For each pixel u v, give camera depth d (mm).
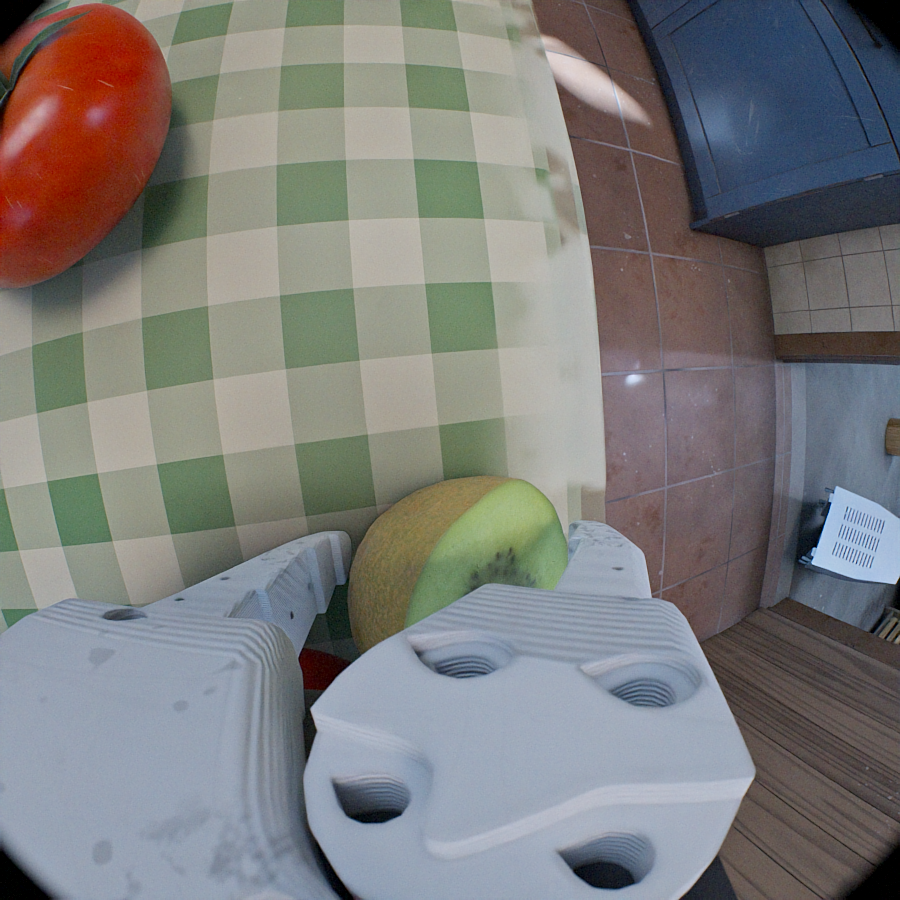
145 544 98
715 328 1106
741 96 703
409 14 97
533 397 123
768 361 1196
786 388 1242
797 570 1406
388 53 98
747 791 619
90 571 93
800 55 485
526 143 114
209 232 94
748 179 794
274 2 84
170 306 93
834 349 973
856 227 771
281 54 90
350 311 107
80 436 89
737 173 819
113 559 95
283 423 105
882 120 386
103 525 94
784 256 1081
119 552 96
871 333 833
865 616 1860
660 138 994
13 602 84
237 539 105
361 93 99
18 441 83
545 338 122
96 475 92
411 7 97
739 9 551
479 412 120
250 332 100
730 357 1135
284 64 91
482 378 119
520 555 92
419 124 105
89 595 93
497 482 83
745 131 742
